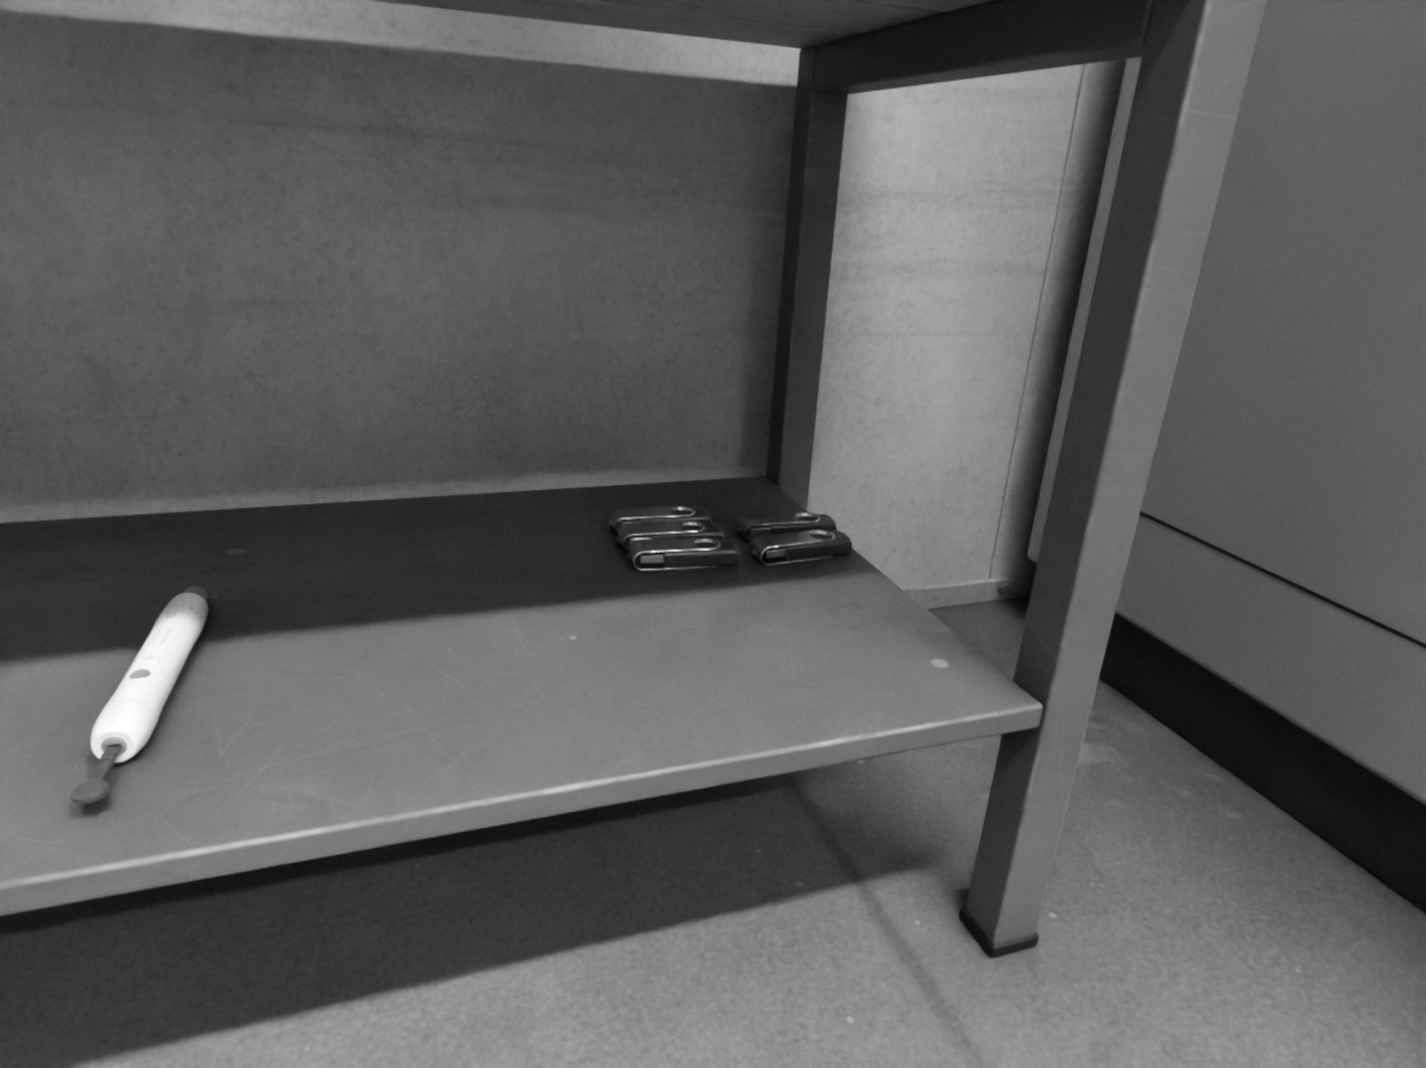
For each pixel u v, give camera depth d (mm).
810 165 550
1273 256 511
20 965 395
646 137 559
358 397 559
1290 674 521
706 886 461
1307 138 487
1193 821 531
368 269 534
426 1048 369
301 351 539
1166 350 325
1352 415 476
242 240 507
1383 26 446
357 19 487
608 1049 373
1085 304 652
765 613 442
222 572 452
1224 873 491
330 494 575
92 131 467
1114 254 322
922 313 671
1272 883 486
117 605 414
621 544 513
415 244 538
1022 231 674
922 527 746
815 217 564
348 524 519
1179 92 291
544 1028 380
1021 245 678
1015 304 696
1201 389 564
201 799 294
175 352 517
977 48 386
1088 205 685
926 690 383
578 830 495
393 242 533
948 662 406
